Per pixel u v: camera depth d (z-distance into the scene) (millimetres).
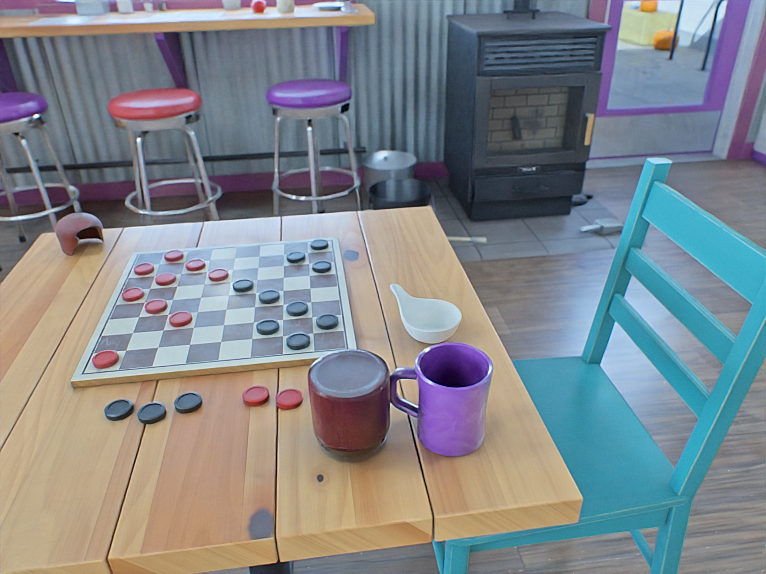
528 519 611
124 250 1103
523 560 1383
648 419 1772
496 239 2795
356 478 633
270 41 3052
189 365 785
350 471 642
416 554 1401
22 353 834
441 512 595
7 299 960
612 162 3702
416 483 626
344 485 626
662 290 1036
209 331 851
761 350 835
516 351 2069
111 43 2953
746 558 1378
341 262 1023
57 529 585
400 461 653
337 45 2978
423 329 859
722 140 3723
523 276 2515
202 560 575
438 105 3322
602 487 983
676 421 1763
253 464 652
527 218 2992
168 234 1159
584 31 2539
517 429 691
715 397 891
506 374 777
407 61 3194
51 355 830
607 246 2723
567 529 981
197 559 573
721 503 1510
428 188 2720
